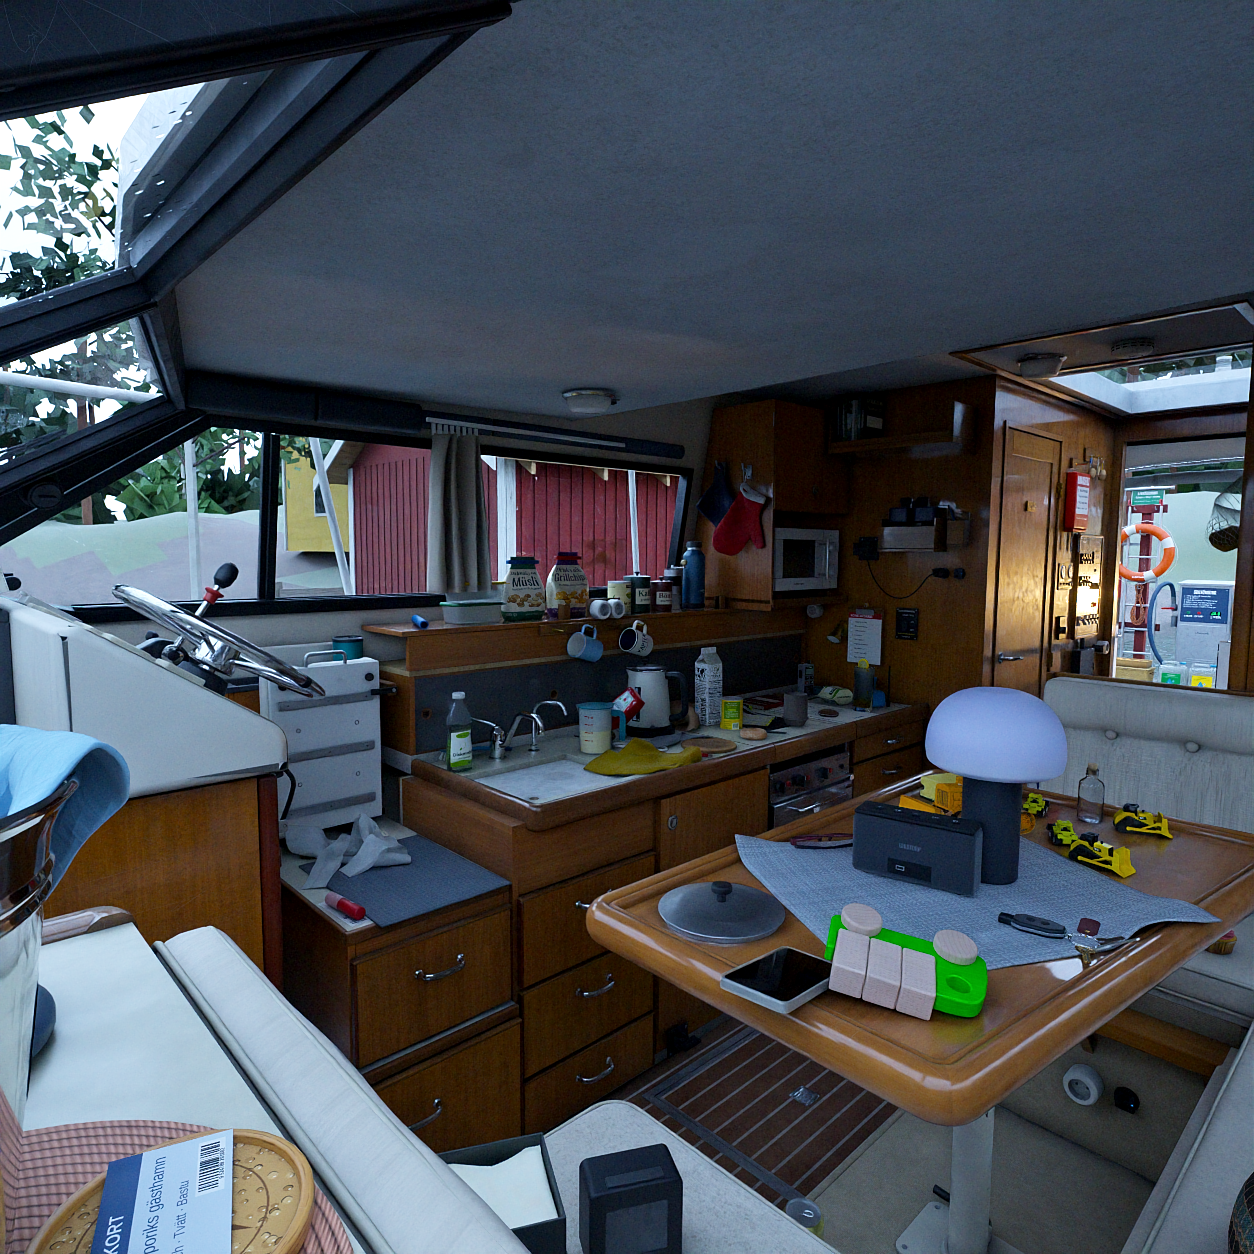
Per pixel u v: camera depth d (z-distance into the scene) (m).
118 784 0.395
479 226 1.038
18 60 0.306
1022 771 1.053
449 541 2.319
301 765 1.978
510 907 1.797
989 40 0.663
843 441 3.080
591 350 1.716
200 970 0.619
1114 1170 1.520
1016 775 1.055
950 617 3.007
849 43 0.664
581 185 0.922
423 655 2.207
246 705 1.972
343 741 2.048
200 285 1.261
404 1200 0.399
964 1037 0.771
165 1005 0.552
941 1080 0.691
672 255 1.153
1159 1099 1.475
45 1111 0.447
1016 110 0.773
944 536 2.978
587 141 0.821
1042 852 1.244
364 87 0.596
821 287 1.311
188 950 0.649
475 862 1.917
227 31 0.356
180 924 1.237
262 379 1.986
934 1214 1.410
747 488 3.004
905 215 1.022
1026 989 0.857
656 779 2.062
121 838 1.174
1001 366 2.728
